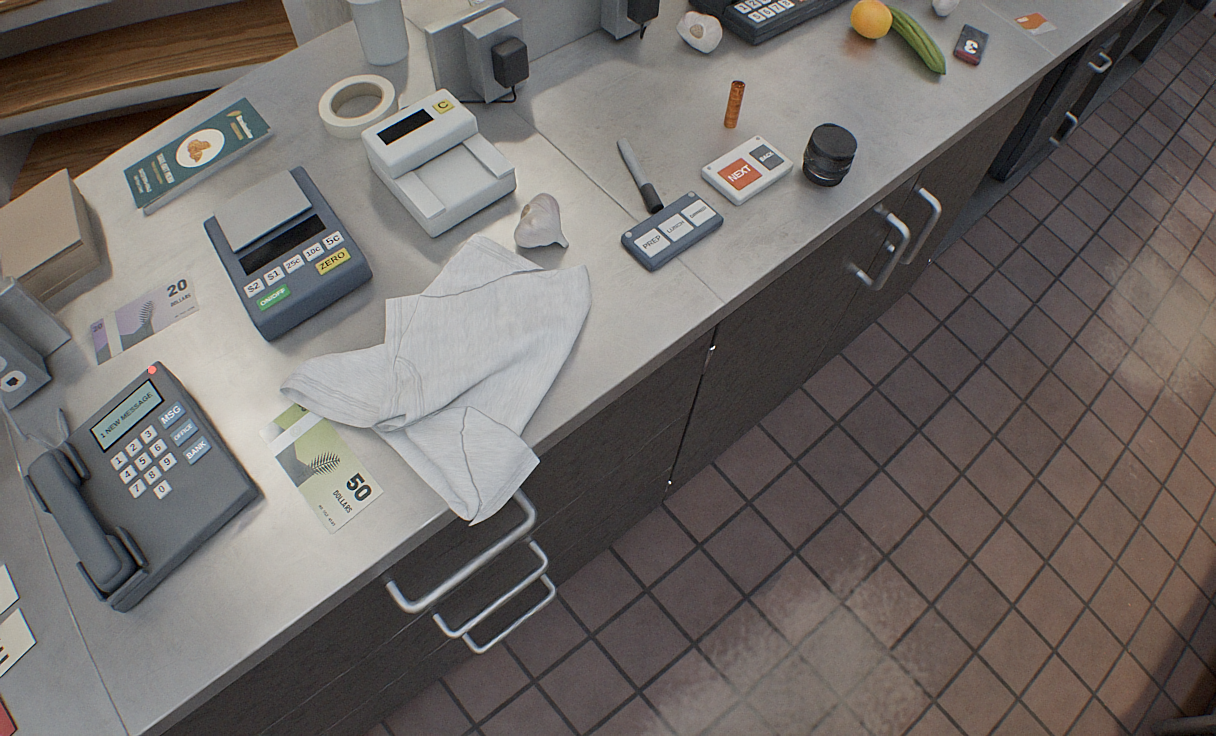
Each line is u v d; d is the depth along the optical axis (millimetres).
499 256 838
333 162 911
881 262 1274
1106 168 2243
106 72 1517
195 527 650
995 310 1924
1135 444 1734
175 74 1506
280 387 754
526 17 934
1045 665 1464
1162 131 2381
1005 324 1903
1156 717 1390
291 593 652
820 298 1137
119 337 778
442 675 1450
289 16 1431
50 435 716
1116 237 2087
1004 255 2021
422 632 991
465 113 851
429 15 1067
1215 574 1555
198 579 652
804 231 871
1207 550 1587
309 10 1450
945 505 1651
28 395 730
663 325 802
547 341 764
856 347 1851
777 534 1615
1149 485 1677
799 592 1553
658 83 992
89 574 591
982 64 1062
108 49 1564
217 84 1566
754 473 1683
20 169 1793
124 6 1562
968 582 1562
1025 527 1625
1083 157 2260
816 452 1711
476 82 942
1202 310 1965
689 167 915
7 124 1503
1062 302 1949
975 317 1910
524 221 807
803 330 1223
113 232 855
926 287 1951
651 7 974
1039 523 1629
